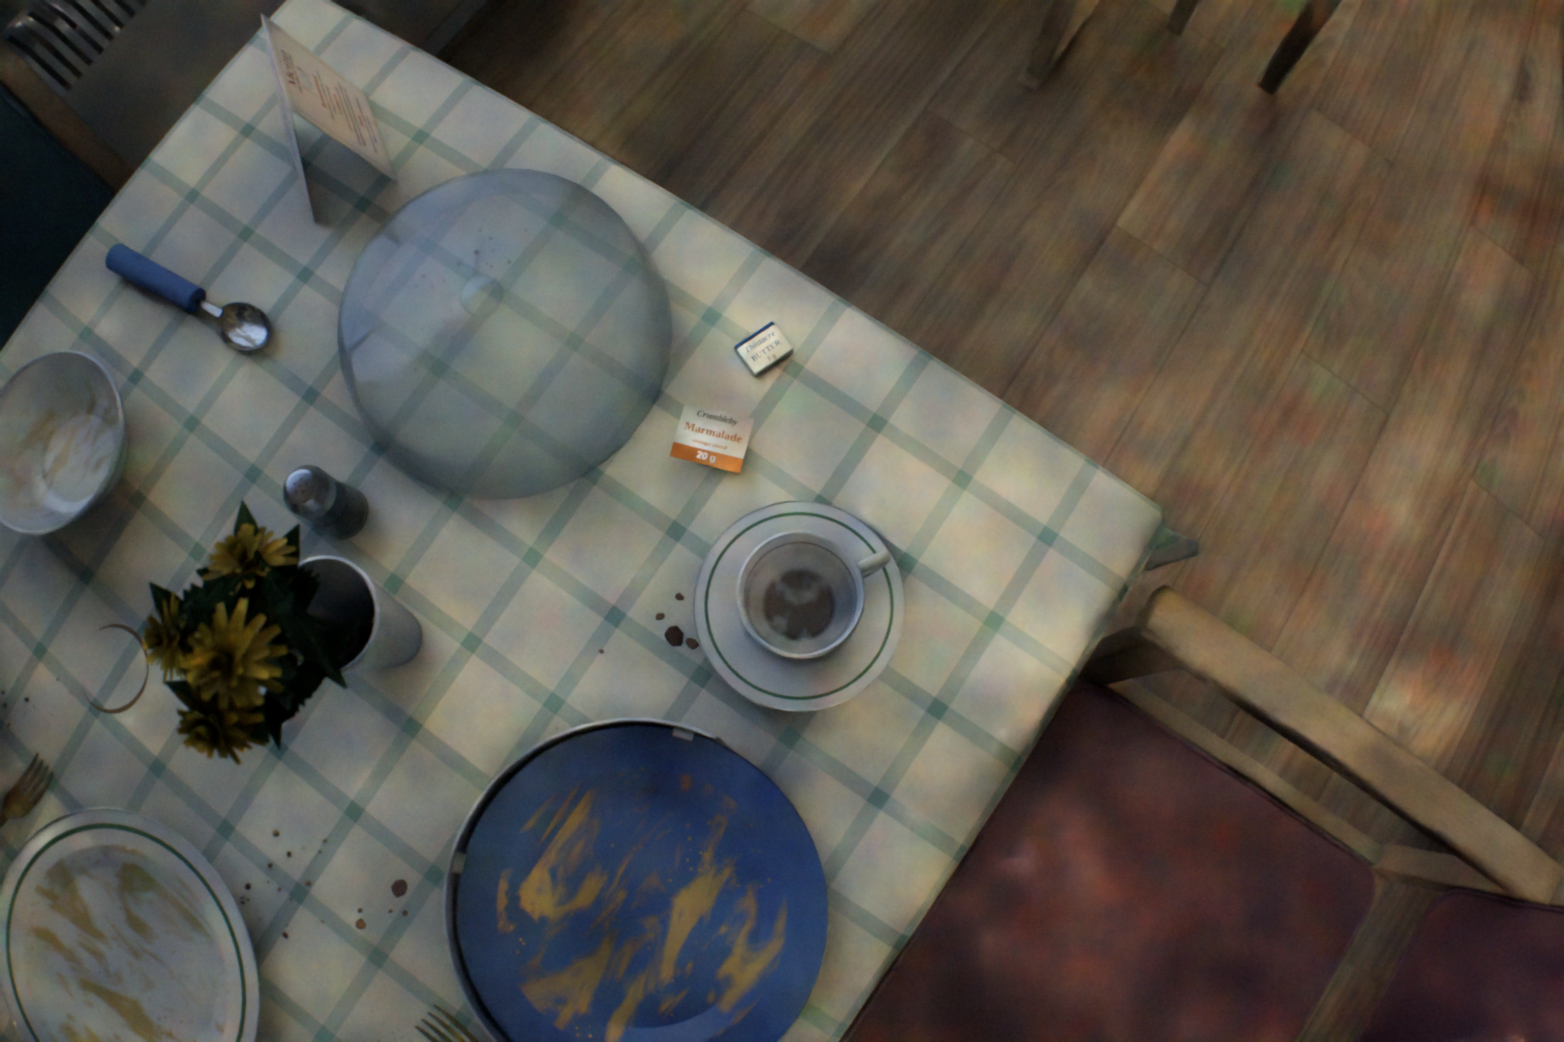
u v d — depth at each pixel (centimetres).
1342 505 155.7
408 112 85.2
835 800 74.3
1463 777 147.3
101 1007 69.7
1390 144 169.2
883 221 164.2
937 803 74.3
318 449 79.2
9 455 76.1
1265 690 81.7
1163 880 99.5
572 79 169.3
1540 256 165.6
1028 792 102.3
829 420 79.8
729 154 166.4
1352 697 149.8
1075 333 160.7
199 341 81.0
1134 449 157.1
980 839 101.9
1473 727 148.8
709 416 78.3
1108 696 104.7
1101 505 78.6
